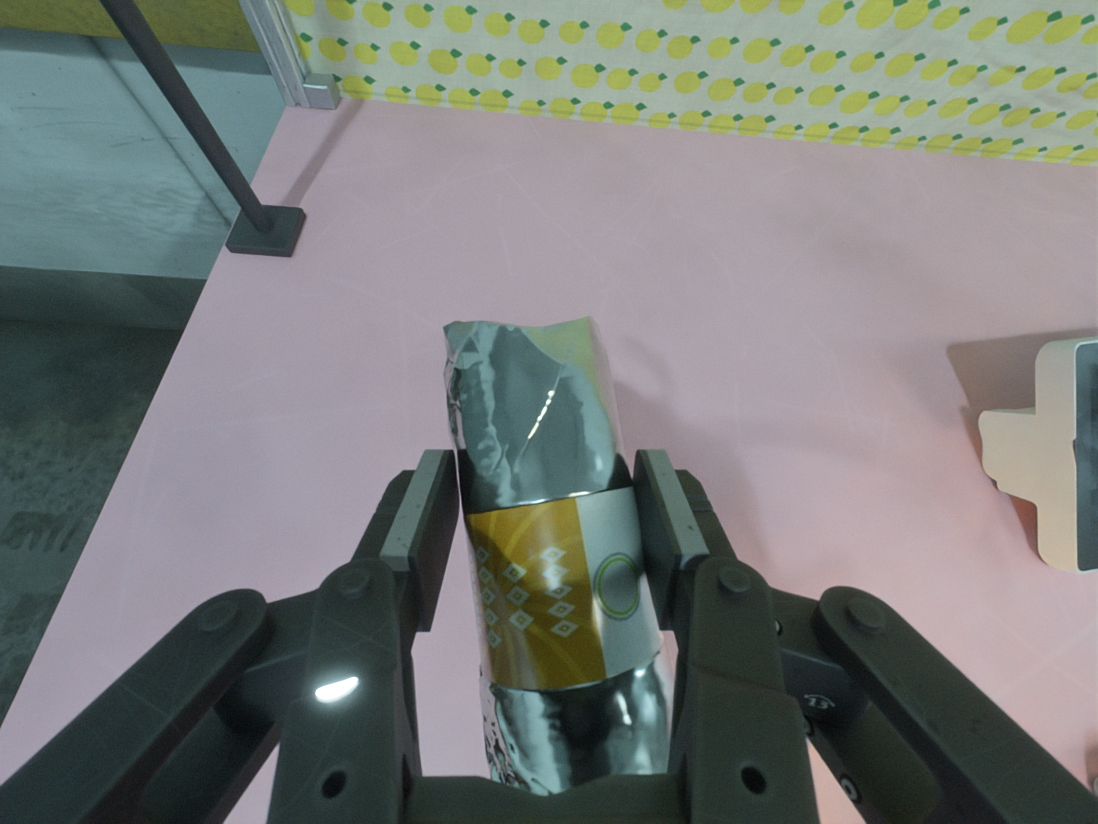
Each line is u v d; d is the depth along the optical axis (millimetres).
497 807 50
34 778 51
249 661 67
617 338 442
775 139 596
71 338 1259
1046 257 537
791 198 549
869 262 512
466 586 336
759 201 542
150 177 838
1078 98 543
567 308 453
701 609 70
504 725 95
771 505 381
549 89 549
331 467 366
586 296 461
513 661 94
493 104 568
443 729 298
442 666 313
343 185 501
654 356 436
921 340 470
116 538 332
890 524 382
